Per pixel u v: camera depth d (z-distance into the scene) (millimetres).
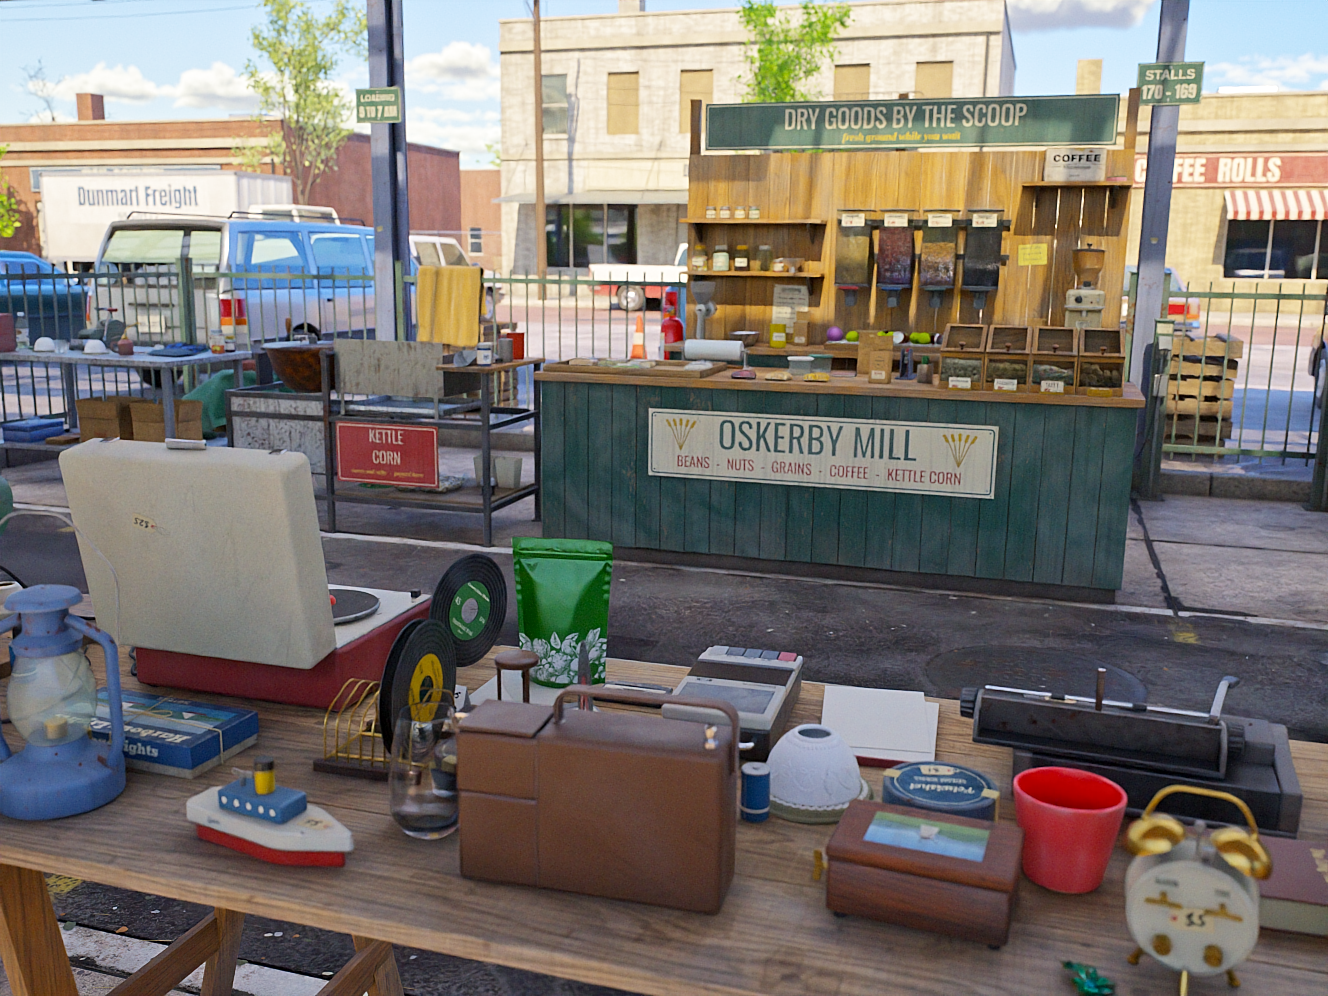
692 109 7098
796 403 5117
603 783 1145
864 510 5115
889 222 6552
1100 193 6501
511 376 8592
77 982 2295
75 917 2517
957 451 4938
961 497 4982
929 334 6637
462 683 1760
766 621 4634
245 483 1475
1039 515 4901
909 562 5098
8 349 7026
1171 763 1331
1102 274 6573
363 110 8467
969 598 4988
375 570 5302
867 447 5048
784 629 4537
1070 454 4820
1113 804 1219
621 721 1192
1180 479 7294
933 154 6722
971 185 6691
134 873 1216
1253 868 988
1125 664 4194
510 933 1113
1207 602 4980
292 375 6046
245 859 1242
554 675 1740
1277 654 4324
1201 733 1316
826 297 7049
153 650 1702
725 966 1066
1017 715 1389
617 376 5307
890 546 5110
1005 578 4989
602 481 5455
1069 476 4837
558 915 1145
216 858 1243
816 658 4213
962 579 5093
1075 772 1257
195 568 1549
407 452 5778
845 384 5068
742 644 4354
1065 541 5069
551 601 1732
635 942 1101
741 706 1515
